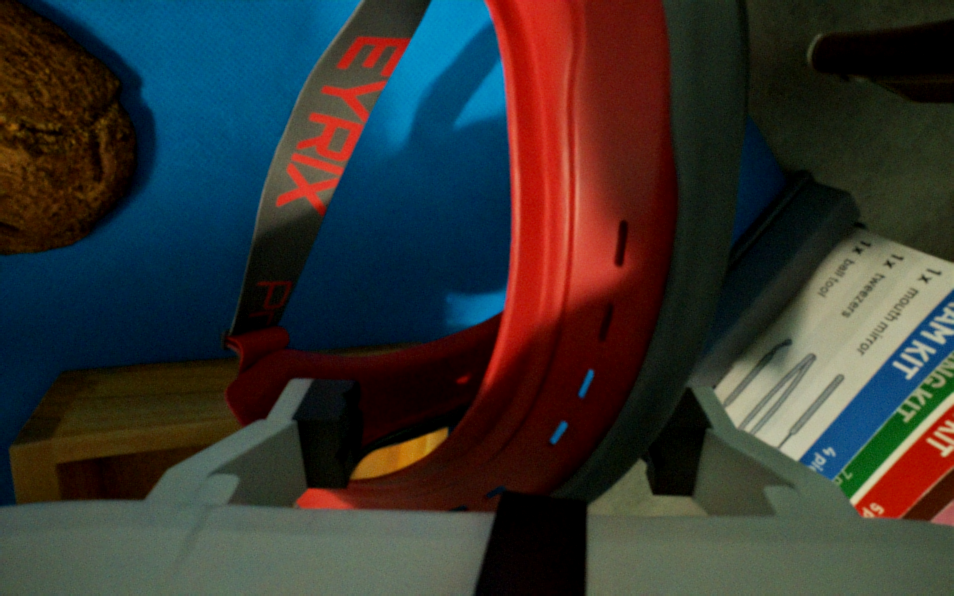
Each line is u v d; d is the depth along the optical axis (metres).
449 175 0.257
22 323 0.214
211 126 0.214
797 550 0.073
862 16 0.316
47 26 0.181
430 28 0.231
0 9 0.176
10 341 0.215
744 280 0.324
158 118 0.206
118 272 0.220
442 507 0.117
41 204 0.193
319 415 0.113
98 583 0.068
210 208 0.225
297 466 0.114
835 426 0.280
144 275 0.224
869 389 0.279
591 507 0.386
